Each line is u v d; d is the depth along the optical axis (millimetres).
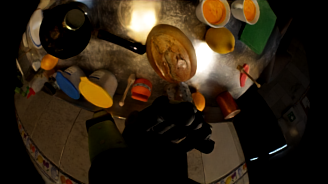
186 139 65
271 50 121
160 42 110
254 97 1932
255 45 130
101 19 113
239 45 152
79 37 109
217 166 182
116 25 131
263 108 2408
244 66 192
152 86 271
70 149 111
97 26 122
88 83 150
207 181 140
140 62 206
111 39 117
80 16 82
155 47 114
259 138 2277
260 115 2614
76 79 193
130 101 294
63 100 185
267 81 456
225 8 74
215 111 364
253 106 2562
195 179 150
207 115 333
